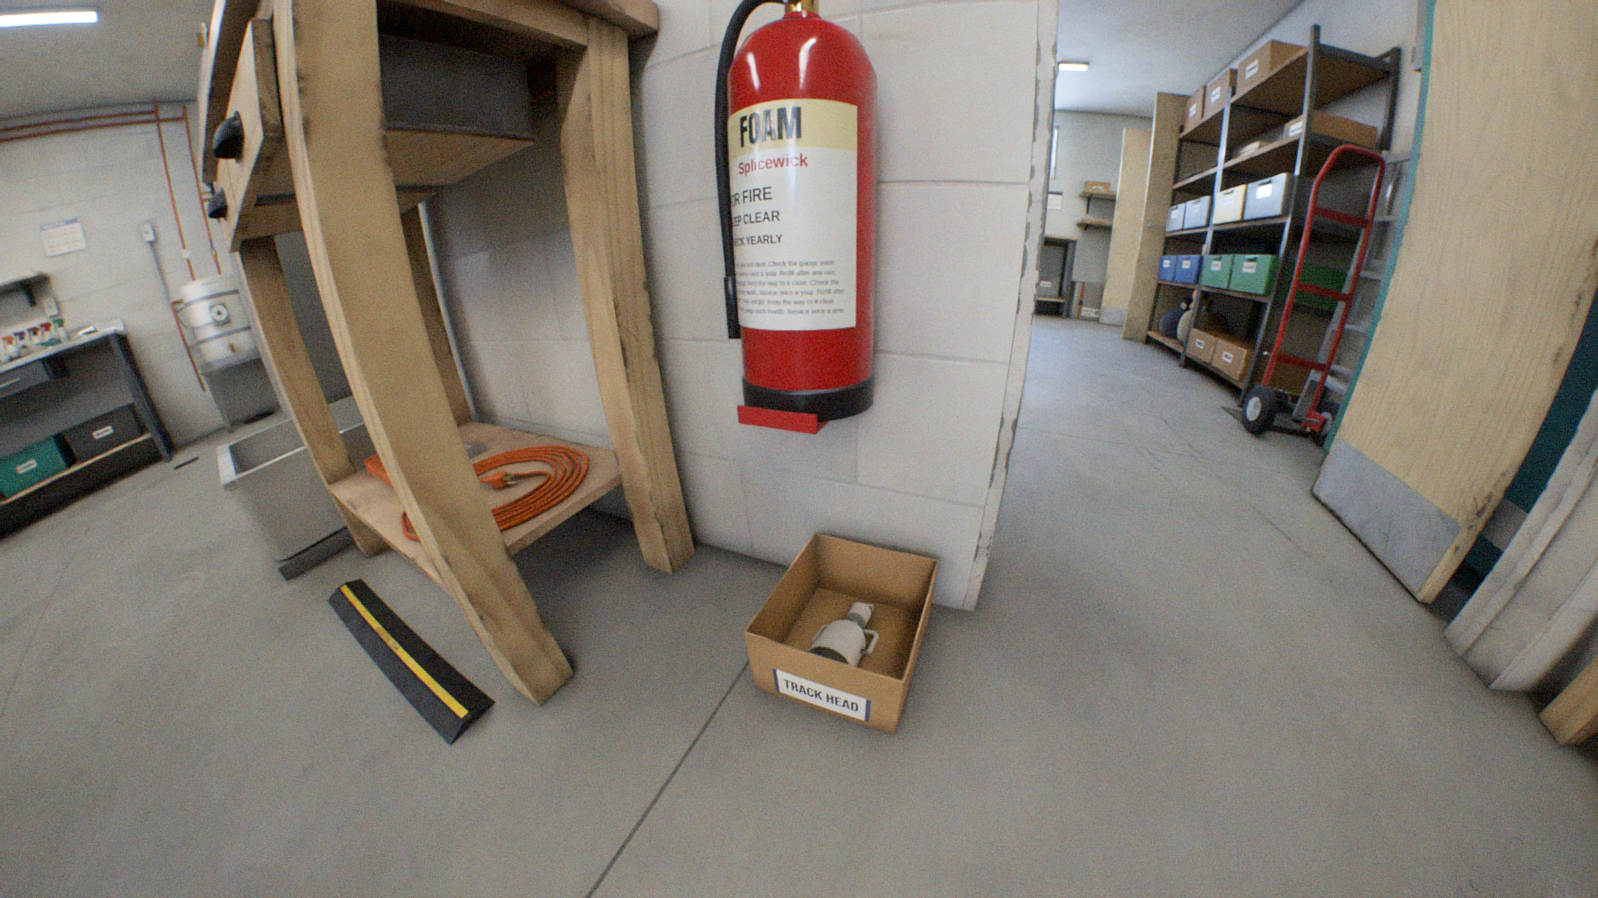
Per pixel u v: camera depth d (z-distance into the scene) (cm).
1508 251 33.3
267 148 18.4
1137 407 161.9
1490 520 41.4
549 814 36.4
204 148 25.6
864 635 62.6
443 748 40.5
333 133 18.8
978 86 35.5
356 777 33.7
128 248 92.9
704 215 52.8
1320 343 151.9
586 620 63.6
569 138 43.0
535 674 47.8
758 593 71.0
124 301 98.5
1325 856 25.7
